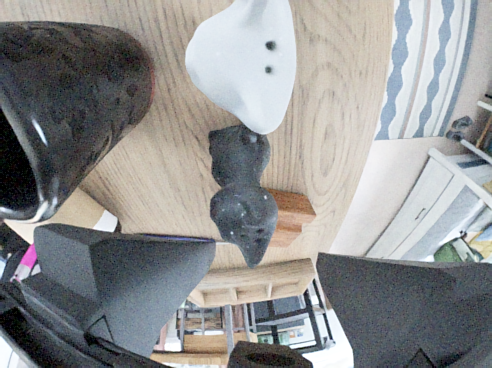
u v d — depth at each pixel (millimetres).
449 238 1048
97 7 74
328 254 83
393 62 679
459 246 983
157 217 226
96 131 63
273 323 1750
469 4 332
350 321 54
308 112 150
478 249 1086
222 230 83
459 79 683
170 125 148
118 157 162
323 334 2008
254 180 107
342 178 207
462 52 556
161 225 237
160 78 120
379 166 1173
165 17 90
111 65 64
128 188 190
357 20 94
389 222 1750
